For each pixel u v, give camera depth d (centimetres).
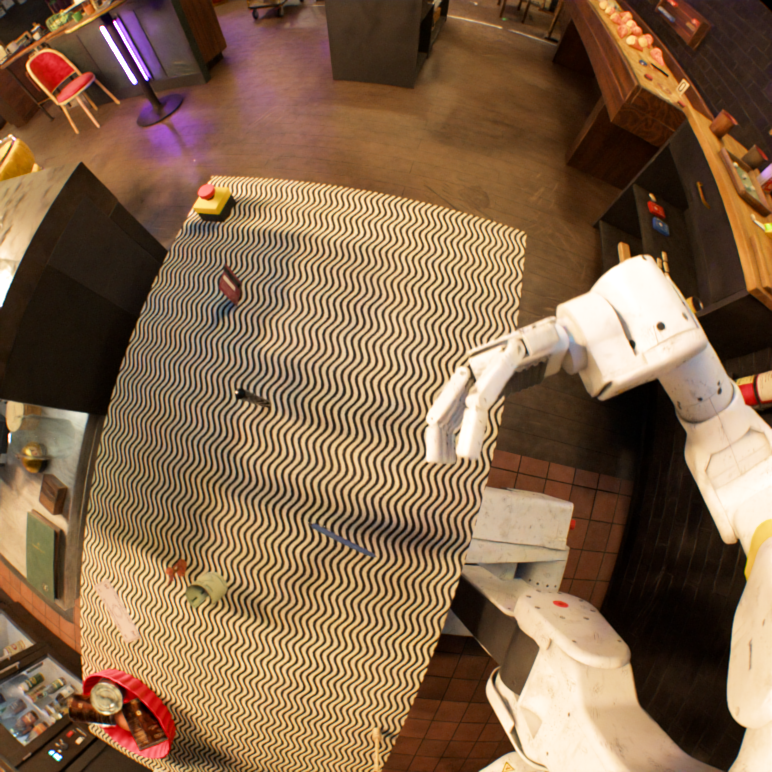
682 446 103.7
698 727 40.3
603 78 98.9
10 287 30.2
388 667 48.8
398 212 64.2
